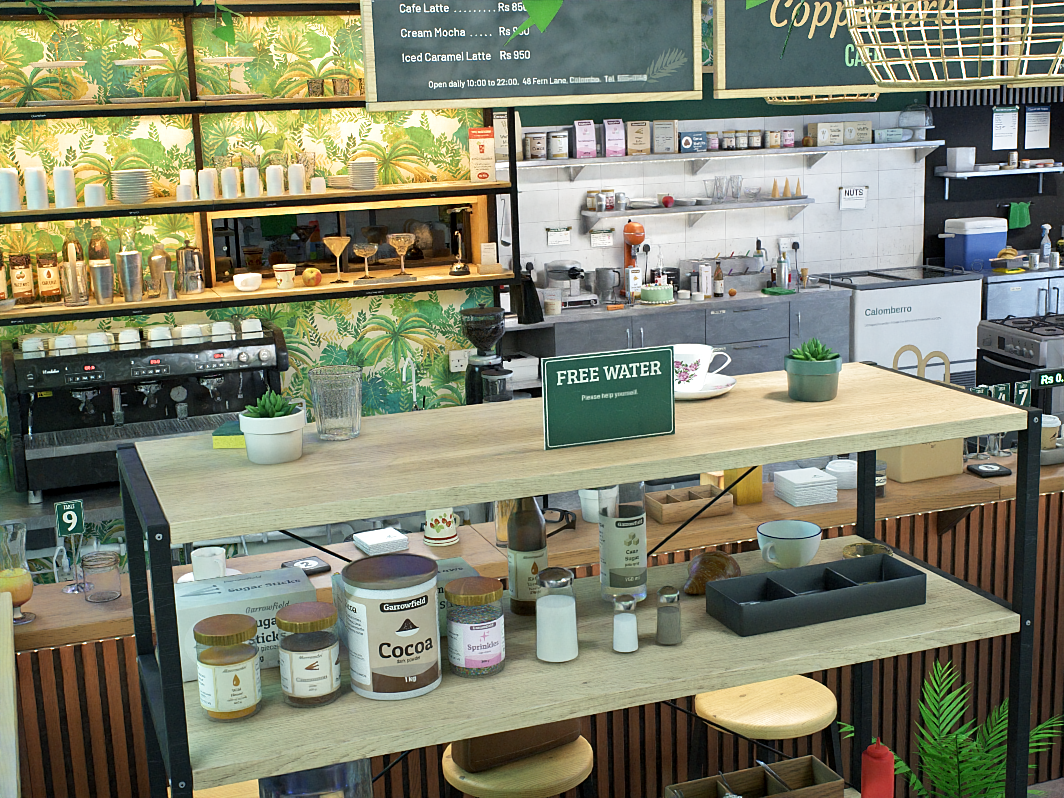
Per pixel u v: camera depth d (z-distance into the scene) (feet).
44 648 9.891
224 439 6.802
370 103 9.890
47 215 16.475
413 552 11.205
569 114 30.021
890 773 8.180
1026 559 7.170
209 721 6.305
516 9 10.156
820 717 10.712
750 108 31.468
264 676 6.779
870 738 8.824
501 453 6.537
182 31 17.661
